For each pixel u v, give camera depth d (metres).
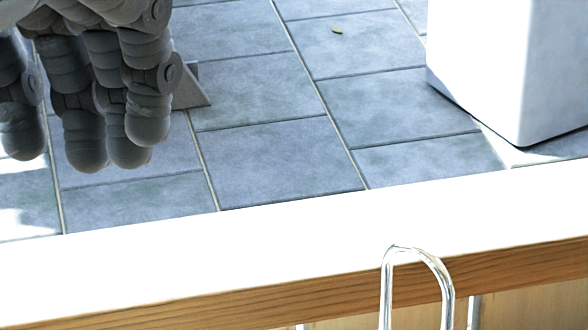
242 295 0.878
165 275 0.887
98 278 0.885
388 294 0.528
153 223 0.936
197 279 0.882
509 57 2.732
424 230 0.925
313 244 0.913
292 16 3.347
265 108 2.974
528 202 0.951
